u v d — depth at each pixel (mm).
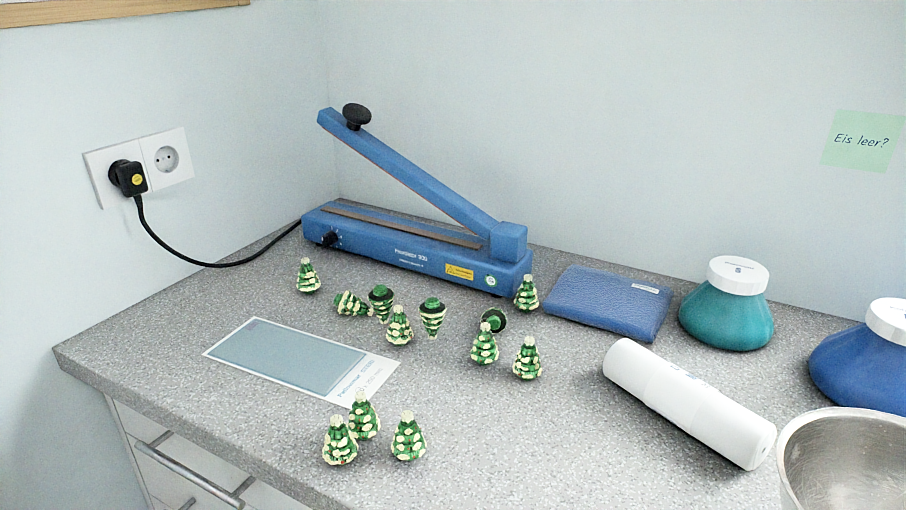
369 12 1016
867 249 785
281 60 1015
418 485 573
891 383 629
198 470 802
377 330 807
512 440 625
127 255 844
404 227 963
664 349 768
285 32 1008
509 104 957
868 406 637
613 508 549
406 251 926
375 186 1183
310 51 1071
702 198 866
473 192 1068
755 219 841
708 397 605
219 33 892
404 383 708
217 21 884
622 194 926
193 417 657
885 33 680
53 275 758
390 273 949
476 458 603
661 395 630
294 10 1014
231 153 966
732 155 819
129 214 832
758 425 568
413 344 778
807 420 519
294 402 679
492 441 624
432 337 767
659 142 862
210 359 750
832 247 806
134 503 960
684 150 849
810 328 810
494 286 865
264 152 1030
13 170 688
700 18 767
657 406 637
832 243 803
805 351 763
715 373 724
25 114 686
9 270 710
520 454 608
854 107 725
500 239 849
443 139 1051
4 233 696
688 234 900
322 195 1198
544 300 844
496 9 900
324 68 1115
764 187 816
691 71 800
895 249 768
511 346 774
